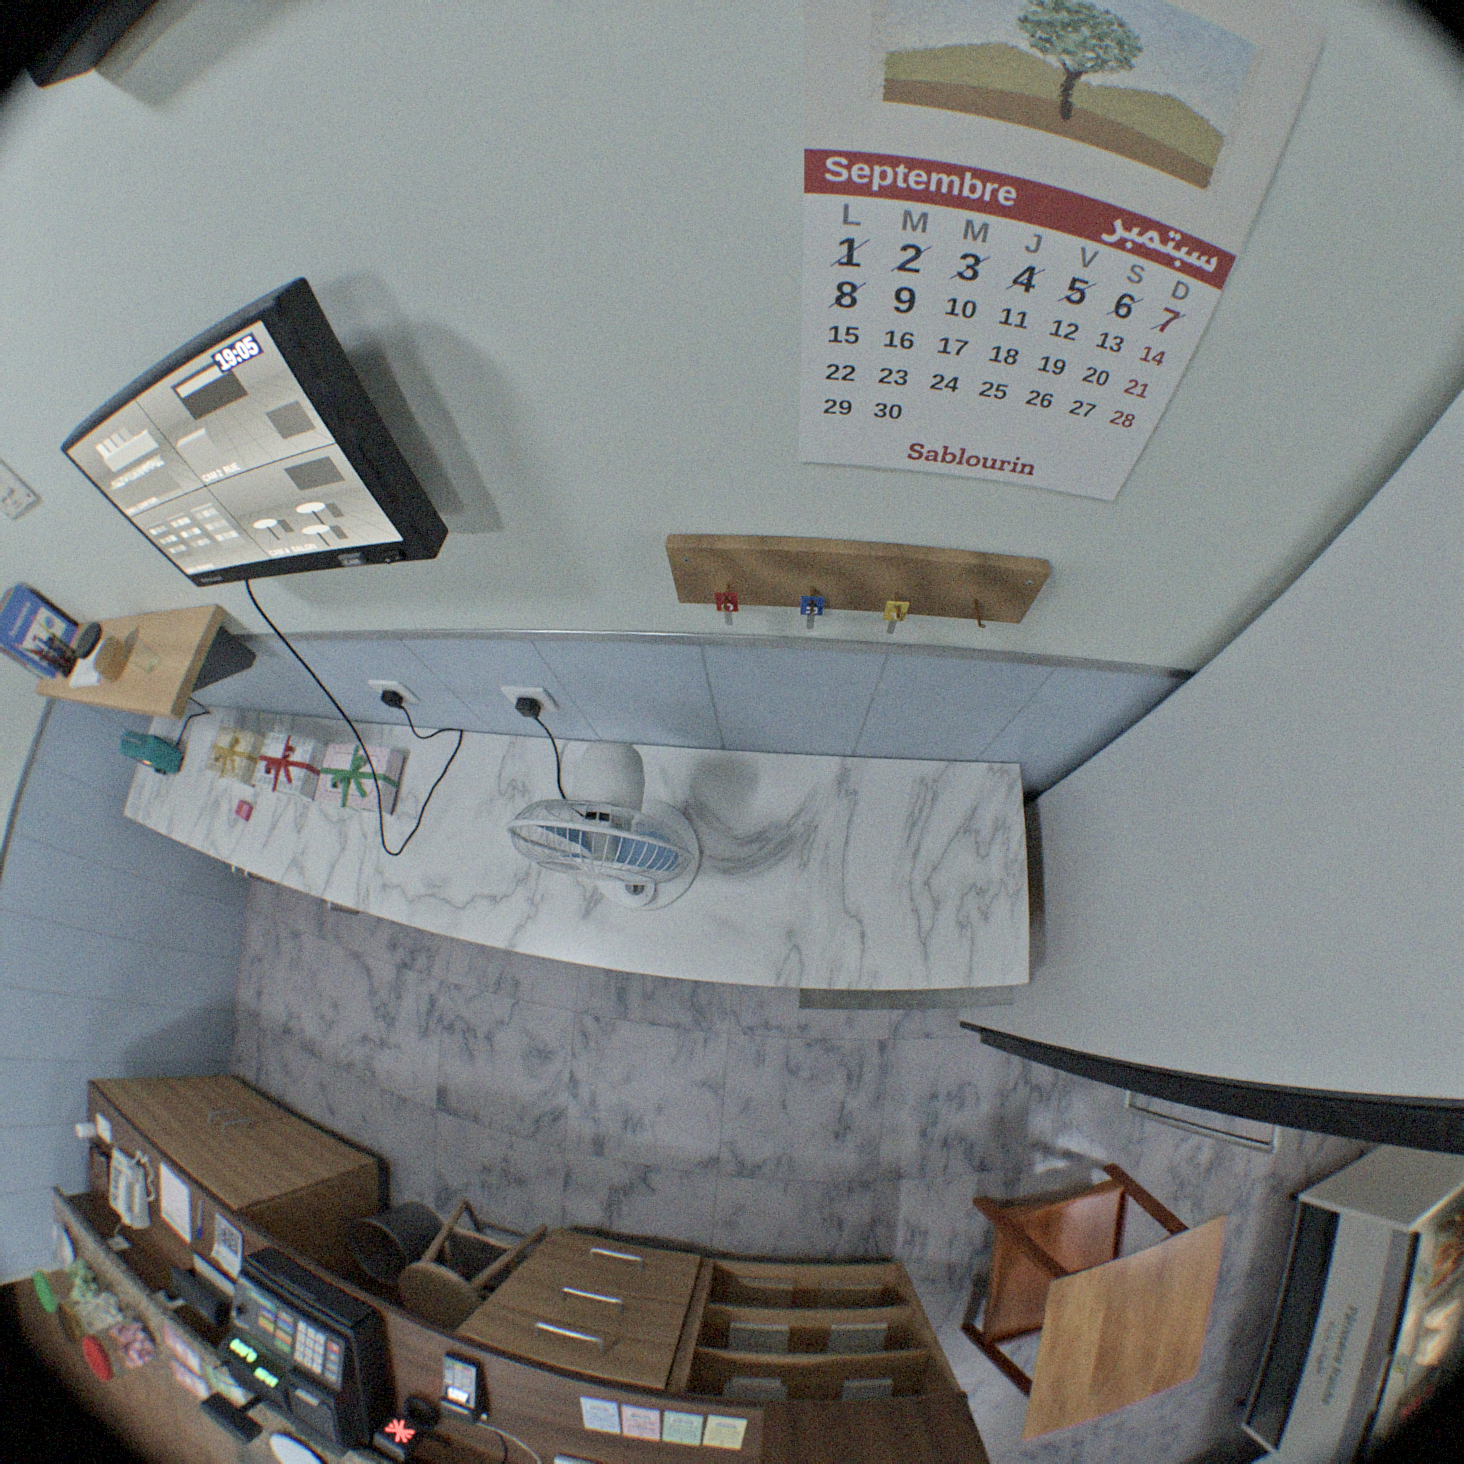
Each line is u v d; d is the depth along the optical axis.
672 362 0.365
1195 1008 0.524
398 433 0.413
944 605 0.588
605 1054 1.505
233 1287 0.436
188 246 0.177
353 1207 1.000
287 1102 1.315
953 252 0.259
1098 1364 0.517
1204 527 0.430
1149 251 0.215
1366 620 0.320
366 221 0.221
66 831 0.816
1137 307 0.256
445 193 0.219
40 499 0.350
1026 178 0.199
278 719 1.156
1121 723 0.856
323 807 1.048
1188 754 0.645
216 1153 0.747
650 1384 0.523
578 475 0.476
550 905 0.961
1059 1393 0.491
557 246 0.271
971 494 0.461
